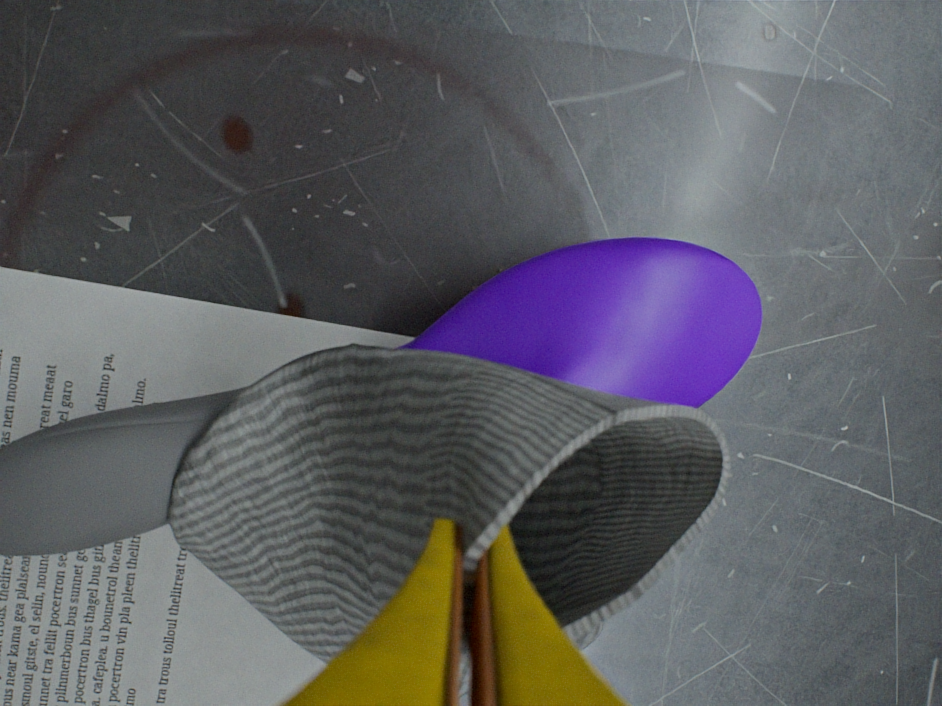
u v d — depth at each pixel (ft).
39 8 0.767
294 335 0.833
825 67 0.891
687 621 0.937
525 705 0.262
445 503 0.447
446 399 0.501
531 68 0.843
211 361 0.823
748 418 0.921
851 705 0.982
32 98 0.774
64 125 0.781
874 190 0.915
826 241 0.912
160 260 0.808
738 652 0.951
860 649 0.975
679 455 0.562
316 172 0.821
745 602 0.945
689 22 0.862
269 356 0.831
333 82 0.815
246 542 0.747
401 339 0.850
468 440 0.446
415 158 0.835
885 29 0.896
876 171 0.913
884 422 0.948
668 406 0.491
